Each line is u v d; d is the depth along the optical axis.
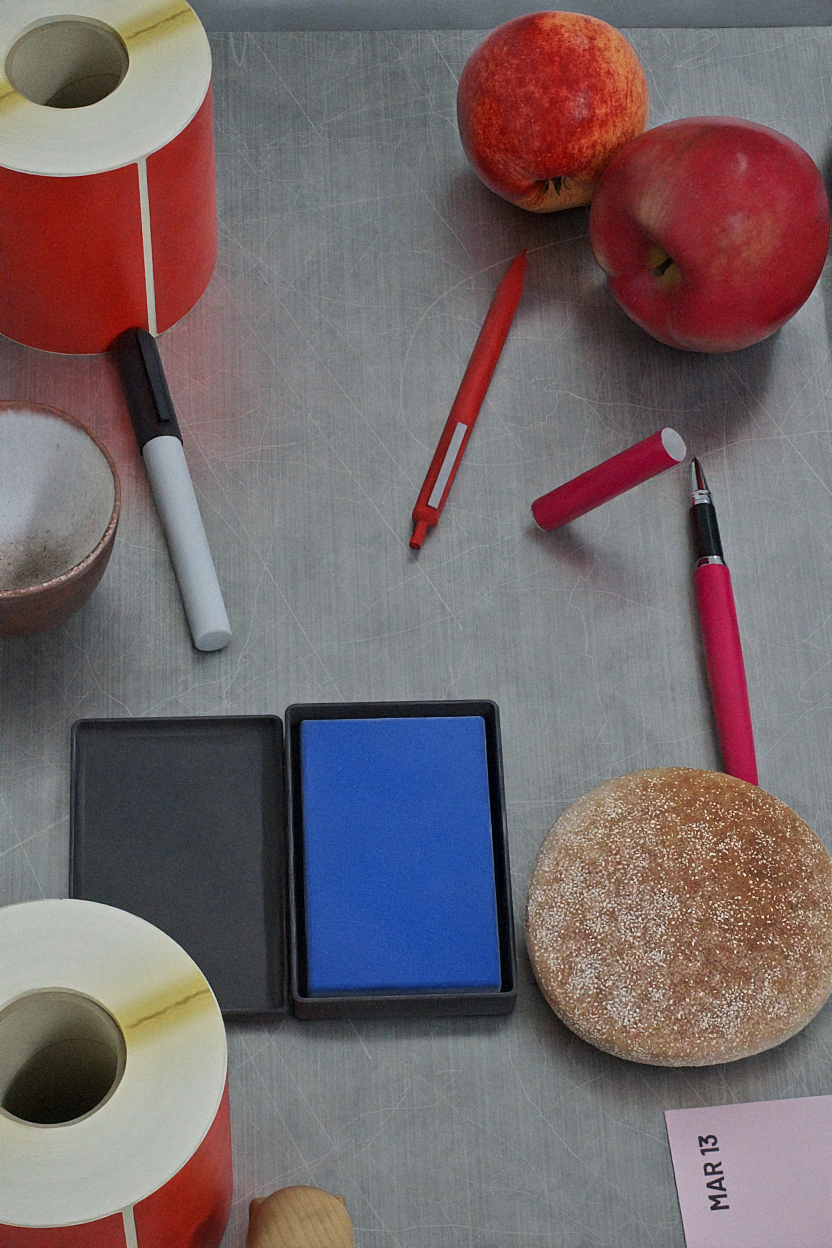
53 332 1.096
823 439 1.100
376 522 1.074
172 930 0.987
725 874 0.967
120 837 1.003
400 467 1.087
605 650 1.050
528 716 1.036
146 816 1.008
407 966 0.971
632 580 1.066
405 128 1.168
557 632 1.054
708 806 0.983
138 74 1.042
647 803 0.984
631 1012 0.948
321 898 0.982
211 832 1.005
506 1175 0.950
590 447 1.094
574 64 1.095
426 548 1.070
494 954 0.974
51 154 1.022
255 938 0.986
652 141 1.071
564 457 1.092
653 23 1.302
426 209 1.148
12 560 1.046
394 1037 0.973
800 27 1.202
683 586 1.065
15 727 1.027
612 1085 0.967
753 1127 0.960
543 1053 0.972
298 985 0.975
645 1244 0.940
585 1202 0.946
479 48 1.115
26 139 1.025
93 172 1.020
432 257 1.136
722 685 1.030
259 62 1.183
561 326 1.122
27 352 1.108
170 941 0.874
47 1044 0.893
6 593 0.984
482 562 1.067
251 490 1.080
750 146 1.061
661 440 1.030
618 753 1.030
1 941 0.872
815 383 1.112
